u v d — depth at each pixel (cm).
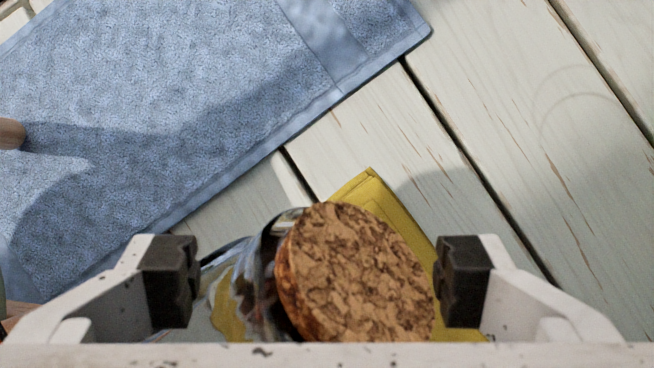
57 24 35.3
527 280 10.8
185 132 34.2
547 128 31.9
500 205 33.5
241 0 33.9
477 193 32.3
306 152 33.6
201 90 34.1
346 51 33.0
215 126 33.9
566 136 31.8
